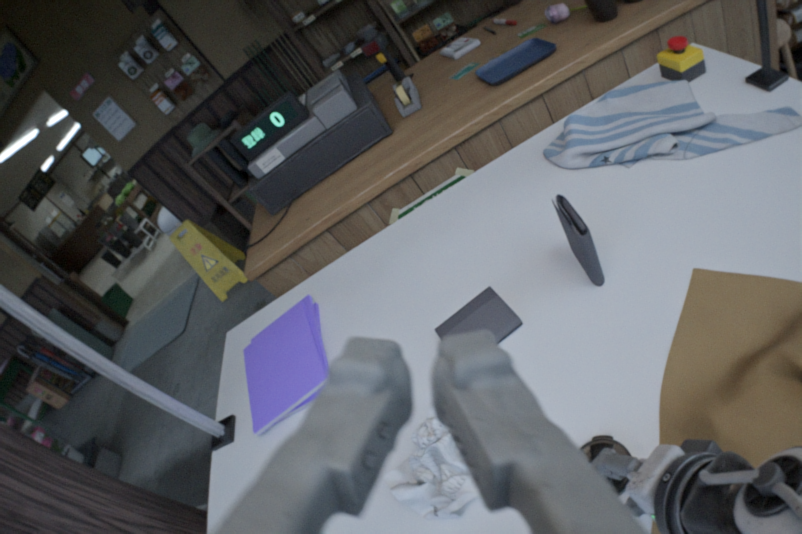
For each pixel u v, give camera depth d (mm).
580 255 505
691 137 577
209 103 2745
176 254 4475
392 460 517
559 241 606
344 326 745
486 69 1018
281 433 652
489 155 954
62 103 2404
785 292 365
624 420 397
